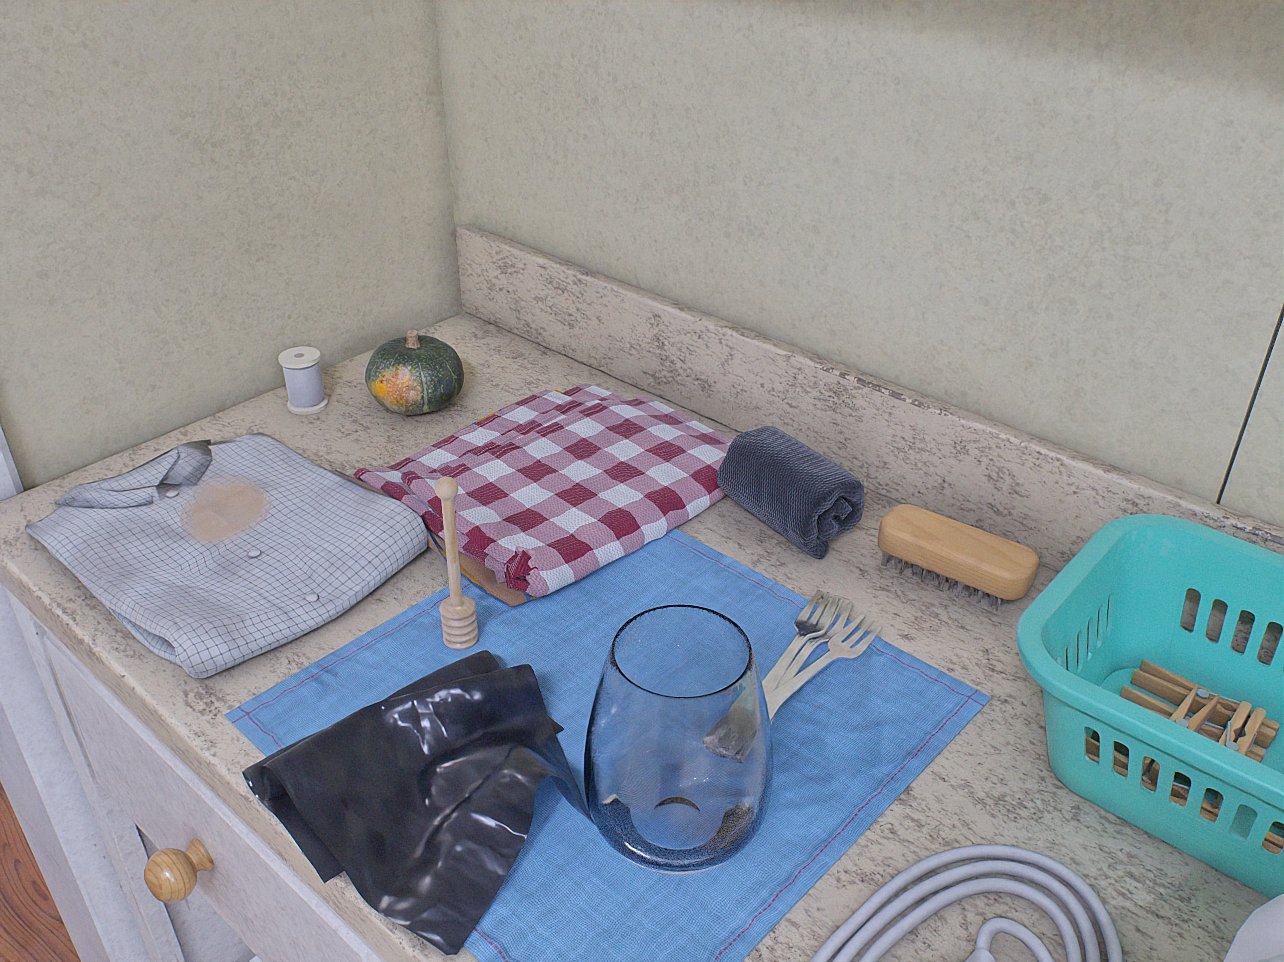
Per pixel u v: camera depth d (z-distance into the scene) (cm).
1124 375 64.5
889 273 72.3
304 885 60.9
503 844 51.3
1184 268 59.8
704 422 86.3
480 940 49.0
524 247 94.3
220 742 58.8
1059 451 67.8
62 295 77.4
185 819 71.3
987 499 72.2
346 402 88.6
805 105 71.4
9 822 166.4
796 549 72.9
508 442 80.6
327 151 88.6
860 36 66.9
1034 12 59.6
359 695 61.5
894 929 49.1
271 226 87.3
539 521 71.7
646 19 77.1
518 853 51.1
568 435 80.7
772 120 73.5
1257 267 57.4
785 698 59.7
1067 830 54.3
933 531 68.8
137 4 73.9
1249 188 56.1
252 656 63.3
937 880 51.2
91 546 70.6
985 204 65.9
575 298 91.2
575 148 86.8
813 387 78.1
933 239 69.2
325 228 91.1
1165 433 64.3
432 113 94.7
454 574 62.2
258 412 87.3
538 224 93.3
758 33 71.6
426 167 96.3
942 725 59.9
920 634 66.1
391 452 82.5
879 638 65.6
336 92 87.2
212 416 86.7
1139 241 60.8
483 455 78.4
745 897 50.9
